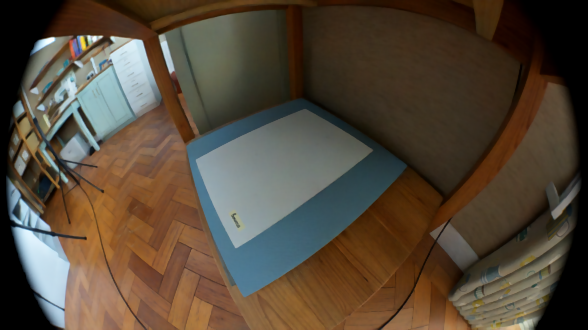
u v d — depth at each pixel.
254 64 0.620
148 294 0.316
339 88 0.580
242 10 0.350
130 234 0.463
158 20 0.176
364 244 0.285
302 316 0.204
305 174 0.379
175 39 0.358
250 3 0.264
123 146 0.952
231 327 0.301
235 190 0.355
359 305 0.207
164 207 0.569
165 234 0.489
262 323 0.194
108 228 0.457
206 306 0.336
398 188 0.366
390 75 0.376
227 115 0.714
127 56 0.816
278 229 0.299
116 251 0.392
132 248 0.422
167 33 0.322
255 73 0.653
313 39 0.536
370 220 0.318
